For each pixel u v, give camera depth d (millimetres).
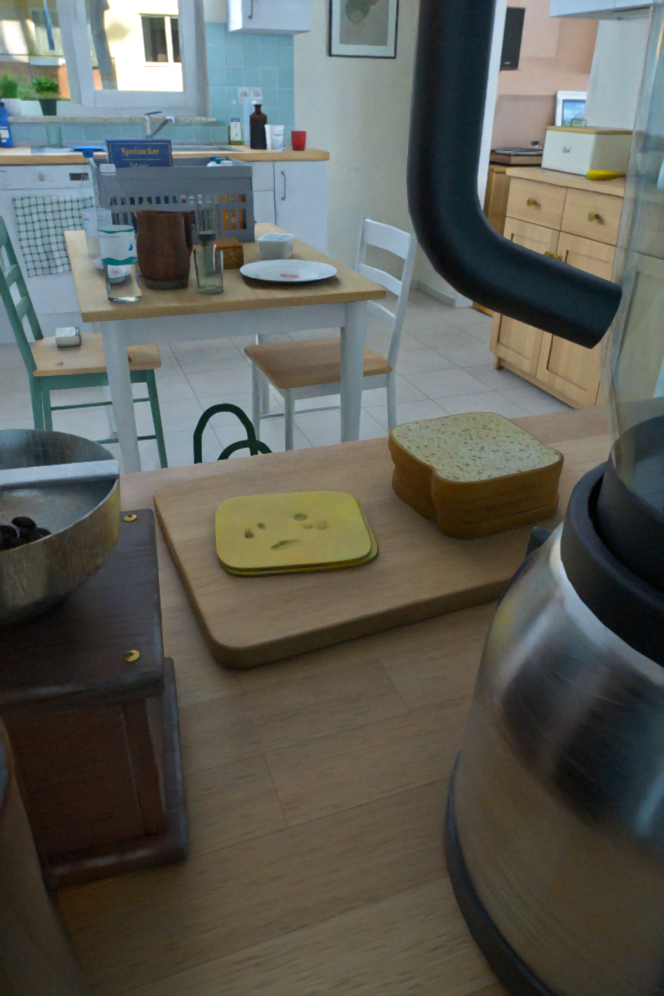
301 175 3777
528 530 487
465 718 360
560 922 217
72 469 256
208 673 385
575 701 201
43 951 147
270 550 451
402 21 4121
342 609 410
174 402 3084
